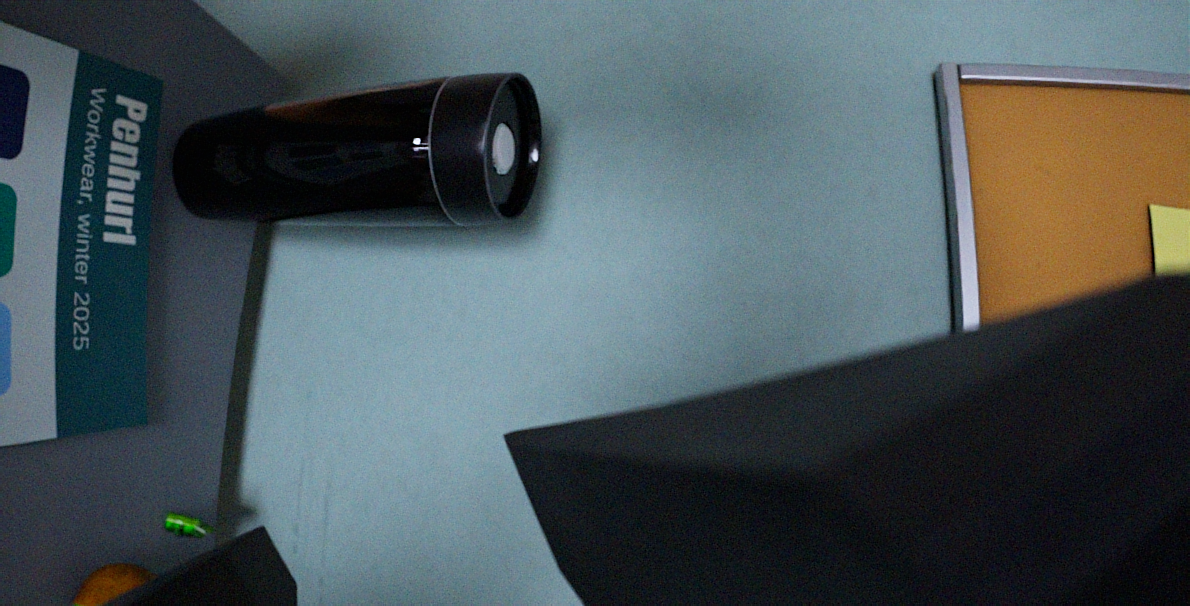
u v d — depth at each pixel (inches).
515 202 15.85
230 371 17.68
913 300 15.91
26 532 11.24
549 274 17.90
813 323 16.27
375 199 14.32
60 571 11.93
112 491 13.57
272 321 19.31
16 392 11.12
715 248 17.19
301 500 17.81
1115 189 14.98
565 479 2.34
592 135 18.60
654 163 18.05
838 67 17.67
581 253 17.86
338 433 18.04
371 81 20.62
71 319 12.49
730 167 17.61
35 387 11.56
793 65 17.94
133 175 14.08
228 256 17.62
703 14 18.84
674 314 17.00
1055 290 14.79
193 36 15.85
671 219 17.59
